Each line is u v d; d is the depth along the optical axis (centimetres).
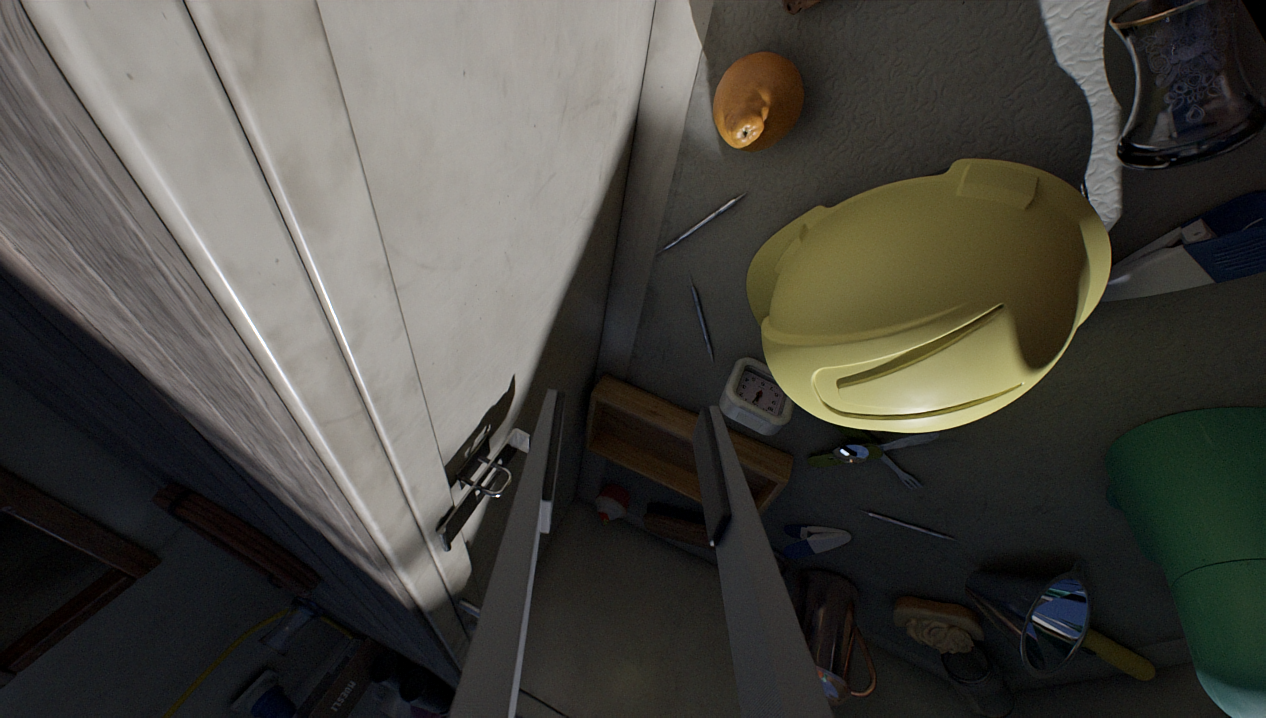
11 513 56.1
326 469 24.1
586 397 77.8
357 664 92.2
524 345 44.7
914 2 33.5
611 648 90.8
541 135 32.2
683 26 40.2
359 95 18.6
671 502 93.2
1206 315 38.6
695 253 54.3
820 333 37.5
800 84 36.6
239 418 21.8
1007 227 32.0
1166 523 41.8
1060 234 32.5
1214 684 34.9
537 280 41.4
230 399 20.3
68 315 21.9
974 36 33.4
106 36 10.6
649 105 45.6
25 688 68.1
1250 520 37.2
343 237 18.5
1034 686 83.7
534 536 8.3
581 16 30.7
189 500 49.2
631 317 65.2
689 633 94.4
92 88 10.9
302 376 19.4
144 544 73.1
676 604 97.6
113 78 11.0
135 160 12.1
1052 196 33.5
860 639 79.9
